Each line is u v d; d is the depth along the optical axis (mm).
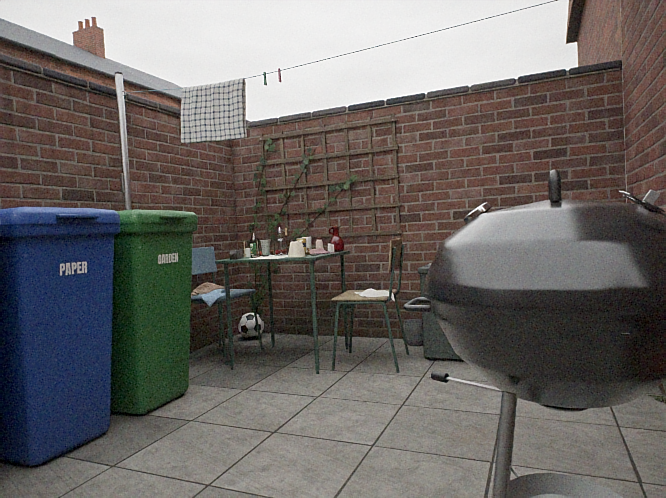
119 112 2964
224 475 1739
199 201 3801
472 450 1825
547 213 742
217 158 4036
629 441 1831
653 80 2274
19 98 2501
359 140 3762
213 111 2684
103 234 2065
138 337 2300
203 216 3841
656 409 2116
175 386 2549
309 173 3951
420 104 3555
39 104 2601
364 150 3723
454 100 3455
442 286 800
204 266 3623
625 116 3000
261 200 4145
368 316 3811
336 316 2963
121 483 1719
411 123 3591
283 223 4074
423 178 3574
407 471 1696
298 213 4011
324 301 3958
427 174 3560
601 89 3086
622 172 3065
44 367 1856
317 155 3887
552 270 669
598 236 672
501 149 3347
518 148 3302
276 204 4092
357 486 1615
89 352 2038
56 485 1732
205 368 3178
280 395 2567
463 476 1643
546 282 667
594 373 681
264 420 2235
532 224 733
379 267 3753
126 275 2282
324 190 3906
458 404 2302
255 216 4135
